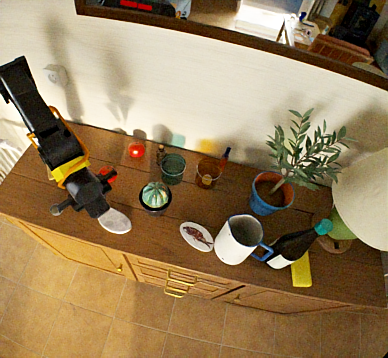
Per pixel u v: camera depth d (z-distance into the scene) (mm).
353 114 663
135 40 635
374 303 685
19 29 660
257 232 658
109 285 1391
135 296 1376
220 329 1324
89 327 1244
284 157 620
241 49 594
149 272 1009
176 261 706
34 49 717
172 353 1224
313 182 967
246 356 1251
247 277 703
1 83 462
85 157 449
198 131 875
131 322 1292
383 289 715
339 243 778
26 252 1425
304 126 617
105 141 937
